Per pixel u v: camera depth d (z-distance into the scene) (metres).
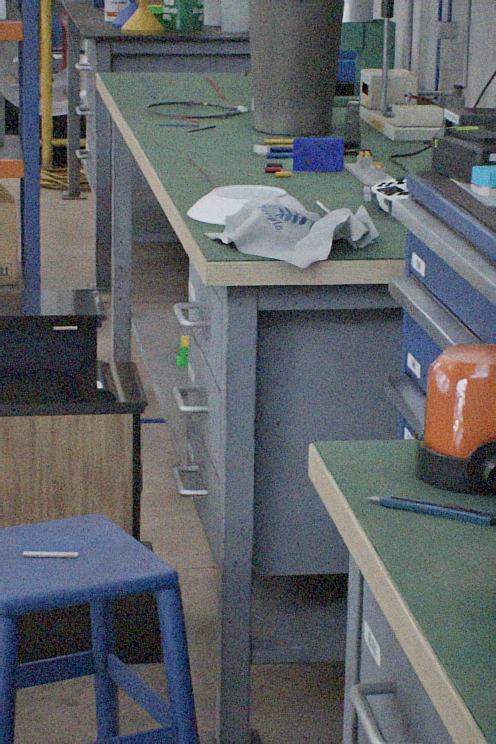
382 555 1.720
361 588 2.003
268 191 3.272
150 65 6.290
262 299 2.973
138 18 6.216
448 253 2.477
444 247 2.497
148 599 3.489
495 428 1.873
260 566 3.151
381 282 2.951
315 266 2.929
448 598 1.625
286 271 2.925
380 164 3.580
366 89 4.366
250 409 3.020
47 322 3.321
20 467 3.386
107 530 2.911
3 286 5.823
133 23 6.213
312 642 3.162
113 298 5.273
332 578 3.438
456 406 1.876
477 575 1.677
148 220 6.608
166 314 5.313
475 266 2.361
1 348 3.323
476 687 1.454
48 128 8.520
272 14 4.064
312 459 2.027
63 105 8.788
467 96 4.541
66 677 3.048
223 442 3.041
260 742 3.207
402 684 1.811
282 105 4.123
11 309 3.353
